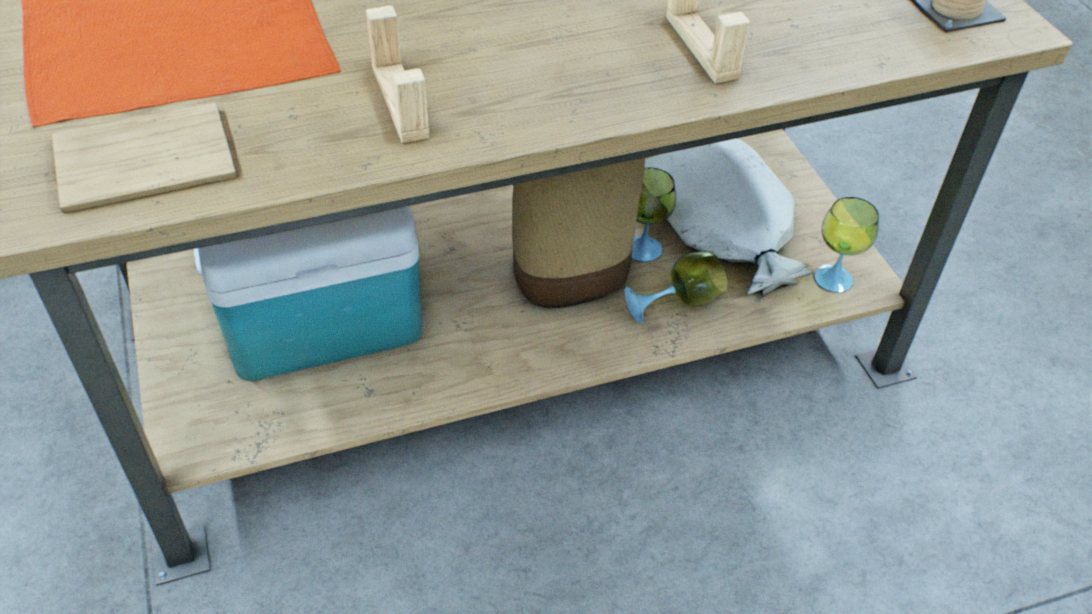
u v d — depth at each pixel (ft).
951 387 7.502
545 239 6.441
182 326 6.800
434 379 6.544
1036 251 8.451
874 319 7.927
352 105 5.062
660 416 7.280
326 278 6.054
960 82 5.452
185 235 4.560
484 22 5.563
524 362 6.649
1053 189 8.960
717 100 5.142
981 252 8.433
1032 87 9.933
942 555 6.602
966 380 7.548
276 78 5.189
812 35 5.533
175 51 5.325
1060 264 8.356
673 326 6.877
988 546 6.652
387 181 4.705
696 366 7.587
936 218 6.530
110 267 8.144
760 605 6.348
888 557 6.584
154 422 6.289
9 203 4.549
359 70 5.254
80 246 4.430
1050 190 8.951
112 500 6.758
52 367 7.476
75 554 6.499
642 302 6.774
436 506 6.765
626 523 6.707
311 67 5.259
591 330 6.841
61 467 6.919
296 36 5.437
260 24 5.502
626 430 7.195
